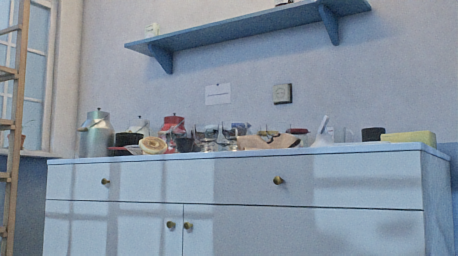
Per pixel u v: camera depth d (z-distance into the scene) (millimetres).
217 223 1404
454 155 1563
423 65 1654
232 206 1381
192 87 2247
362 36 1795
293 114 1922
